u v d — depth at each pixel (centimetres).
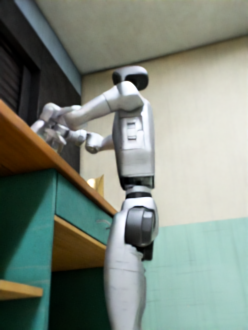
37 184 108.6
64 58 305.9
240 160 259.0
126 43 307.9
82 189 126.8
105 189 281.3
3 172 111.2
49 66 272.1
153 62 323.2
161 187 268.0
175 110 294.0
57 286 179.9
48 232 100.4
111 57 322.2
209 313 222.3
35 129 122.8
